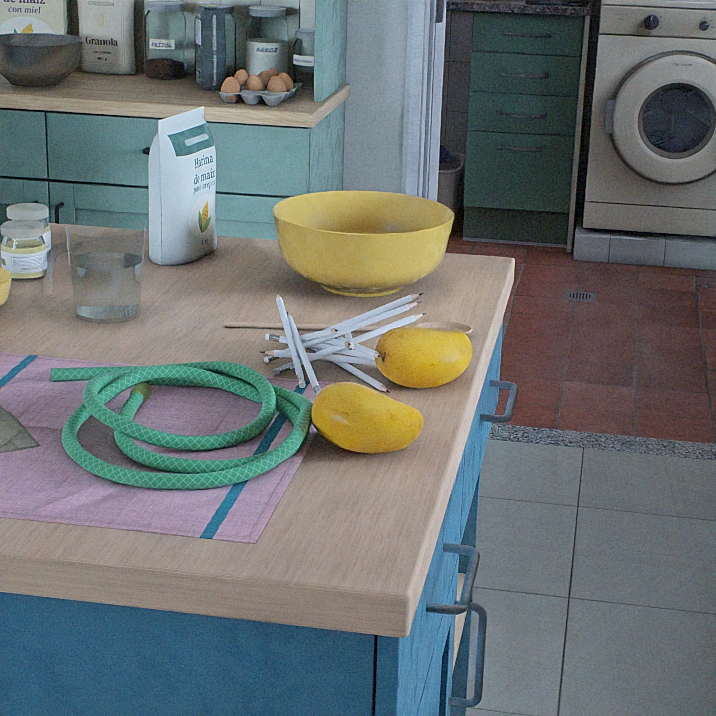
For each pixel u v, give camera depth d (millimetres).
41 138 3339
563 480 3621
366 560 1229
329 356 1664
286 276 2013
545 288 5174
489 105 5515
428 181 3806
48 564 1224
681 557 3248
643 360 4484
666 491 3577
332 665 1230
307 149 3238
